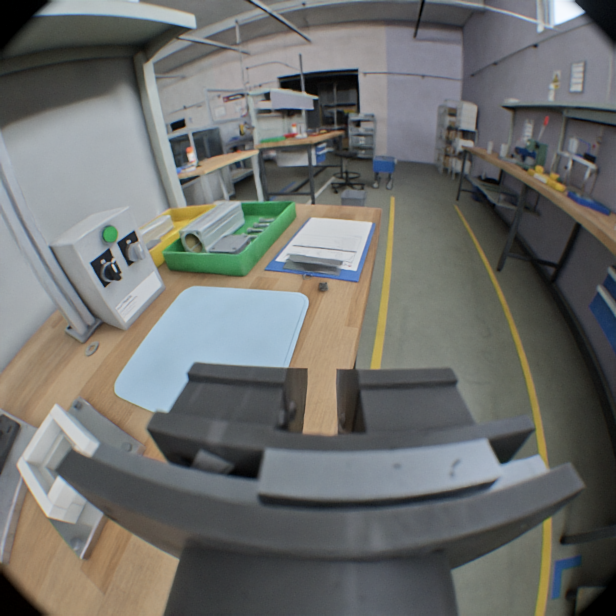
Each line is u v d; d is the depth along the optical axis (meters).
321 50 4.317
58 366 0.289
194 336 0.322
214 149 3.554
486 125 3.083
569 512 0.511
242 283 0.408
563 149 1.317
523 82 1.618
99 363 0.294
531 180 1.164
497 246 2.178
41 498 0.106
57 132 0.304
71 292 0.304
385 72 4.373
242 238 0.447
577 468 0.639
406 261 2.014
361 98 5.048
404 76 4.305
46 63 0.178
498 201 2.039
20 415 0.211
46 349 0.321
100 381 0.270
